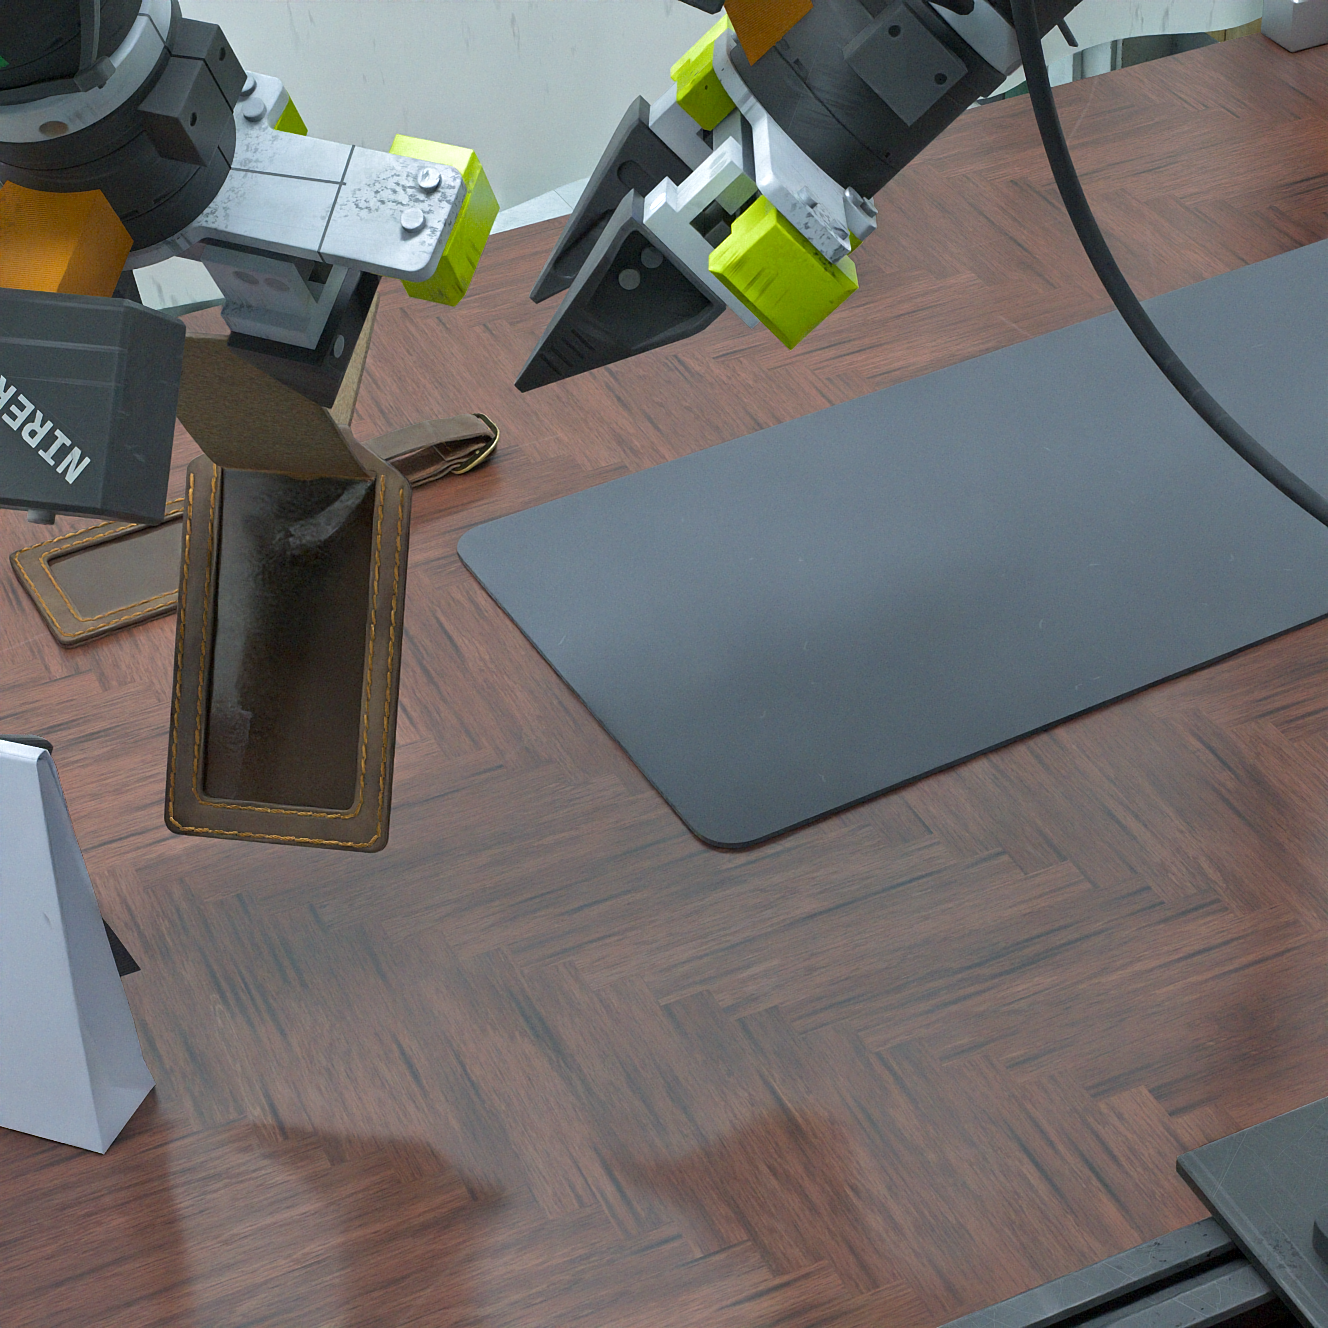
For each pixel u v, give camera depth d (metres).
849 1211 0.764
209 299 1.191
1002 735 0.921
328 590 0.800
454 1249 0.761
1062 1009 0.821
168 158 0.618
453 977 0.847
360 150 0.641
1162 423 1.067
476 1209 0.772
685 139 0.783
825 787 0.905
